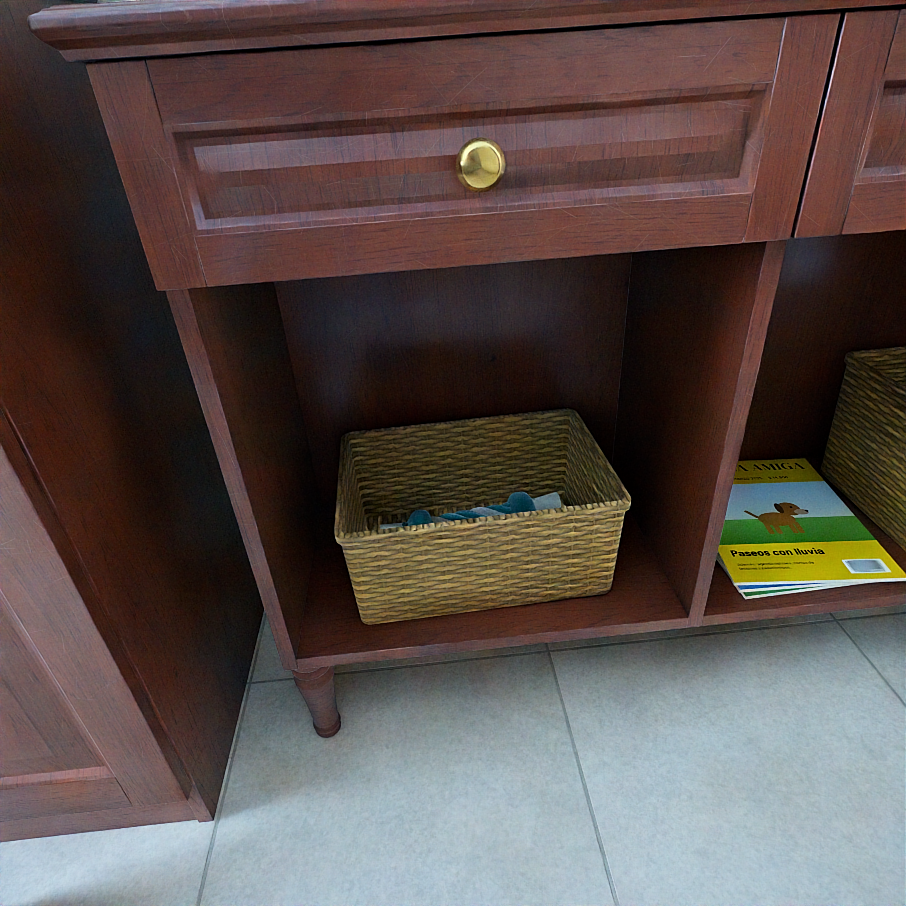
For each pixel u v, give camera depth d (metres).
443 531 0.682
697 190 0.463
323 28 0.382
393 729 0.835
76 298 0.550
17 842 0.737
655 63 0.416
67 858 0.718
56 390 0.507
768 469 0.965
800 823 0.703
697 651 0.914
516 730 0.823
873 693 0.837
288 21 0.375
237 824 0.740
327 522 0.943
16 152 0.484
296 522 0.795
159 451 0.691
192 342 0.511
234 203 0.445
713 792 0.738
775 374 0.930
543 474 0.935
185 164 0.429
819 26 0.412
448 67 0.407
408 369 0.876
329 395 0.887
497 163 0.411
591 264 0.818
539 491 0.949
